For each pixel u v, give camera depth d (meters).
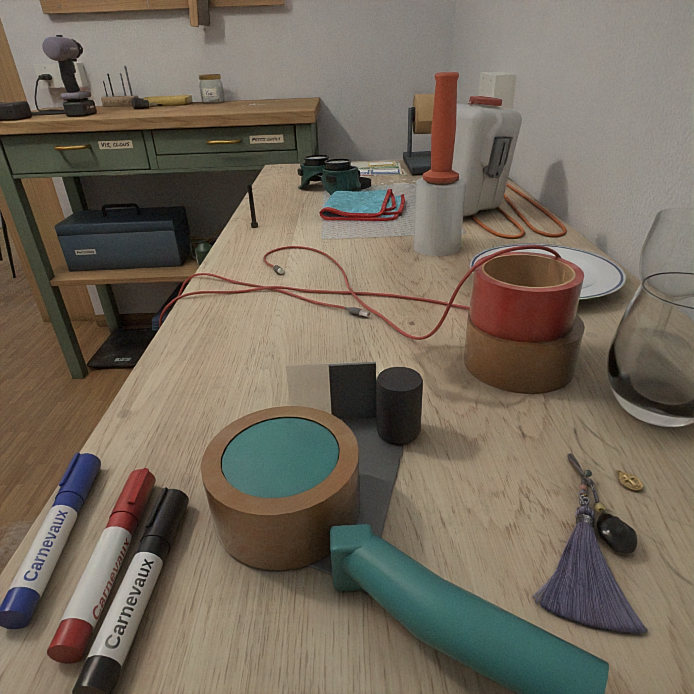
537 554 0.314
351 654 0.266
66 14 1.714
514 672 0.224
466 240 0.816
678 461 0.378
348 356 0.523
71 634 0.264
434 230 0.742
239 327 0.586
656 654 0.261
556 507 0.345
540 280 0.492
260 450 0.324
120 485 0.377
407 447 0.402
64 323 1.822
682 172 0.587
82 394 1.852
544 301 0.420
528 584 0.297
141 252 1.785
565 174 0.900
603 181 0.768
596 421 0.421
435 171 0.722
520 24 1.099
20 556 0.326
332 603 0.291
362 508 0.348
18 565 0.320
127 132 1.505
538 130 1.018
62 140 1.515
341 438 0.336
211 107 1.639
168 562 0.318
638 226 0.680
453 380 0.479
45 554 0.308
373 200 0.974
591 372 0.483
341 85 1.831
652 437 0.402
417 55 1.785
